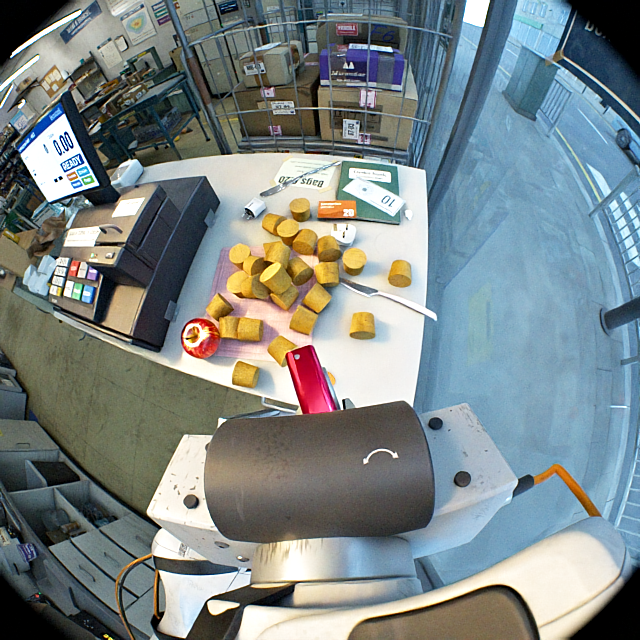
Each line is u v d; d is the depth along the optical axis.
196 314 0.502
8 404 1.121
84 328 0.524
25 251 0.588
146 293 0.410
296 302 0.488
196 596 0.158
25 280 0.589
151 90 1.301
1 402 1.030
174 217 0.438
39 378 1.466
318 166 0.602
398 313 0.470
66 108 0.168
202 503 0.069
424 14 0.383
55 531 0.574
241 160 0.640
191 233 0.507
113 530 0.755
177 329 0.496
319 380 0.142
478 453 0.071
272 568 0.051
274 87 0.534
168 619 0.125
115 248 0.330
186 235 0.491
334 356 0.457
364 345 0.458
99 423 1.317
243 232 0.553
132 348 0.493
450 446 0.079
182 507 0.067
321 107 0.568
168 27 1.350
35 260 0.658
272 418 0.086
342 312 0.479
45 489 0.673
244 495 0.059
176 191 0.485
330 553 0.052
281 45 0.443
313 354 0.151
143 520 1.010
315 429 0.074
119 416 1.328
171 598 0.147
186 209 0.465
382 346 0.455
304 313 0.436
